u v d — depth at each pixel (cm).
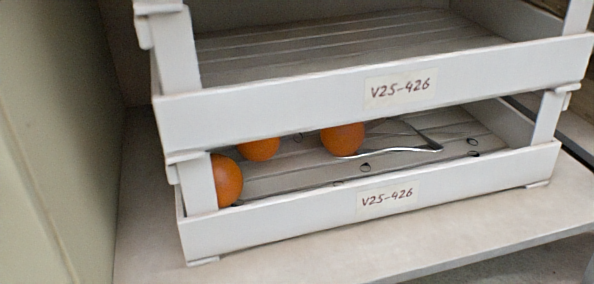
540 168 74.7
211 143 54.6
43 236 41.7
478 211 72.7
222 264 64.8
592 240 96.2
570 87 67.3
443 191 70.9
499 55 60.4
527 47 61.0
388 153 84.6
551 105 69.1
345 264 64.2
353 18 91.9
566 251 93.9
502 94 64.6
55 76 52.5
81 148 58.7
